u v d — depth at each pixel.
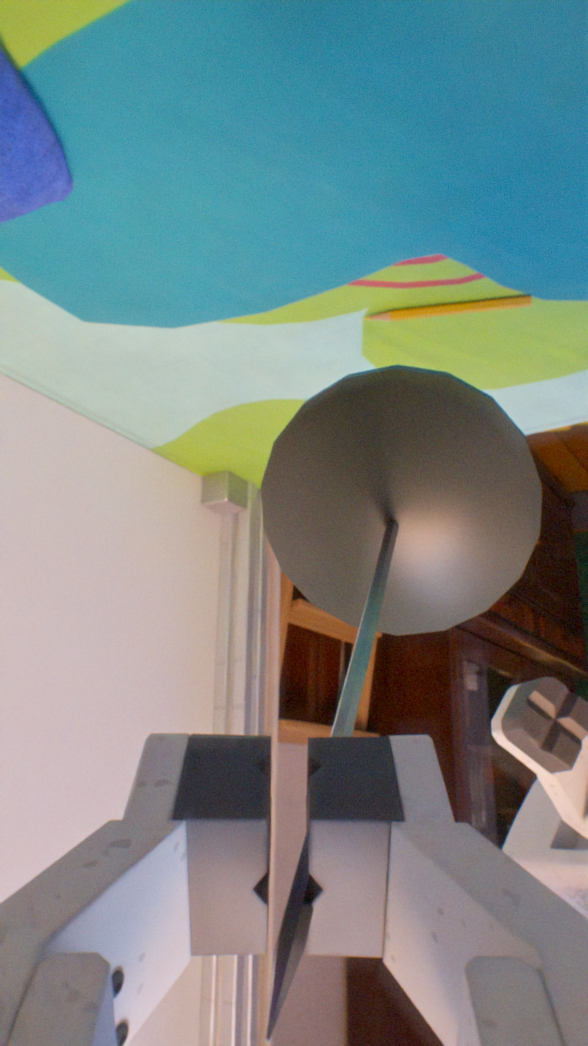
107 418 0.789
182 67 0.414
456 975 0.076
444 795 0.086
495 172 0.479
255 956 0.807
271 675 1.576
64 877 0.074
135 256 0.555
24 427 0.720
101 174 0.484
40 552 0.712
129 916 0.076
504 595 2.271
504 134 0.452
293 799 1.910
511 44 0.400
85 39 0.400
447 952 0.077
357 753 0.093
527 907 0.071
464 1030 0.064
